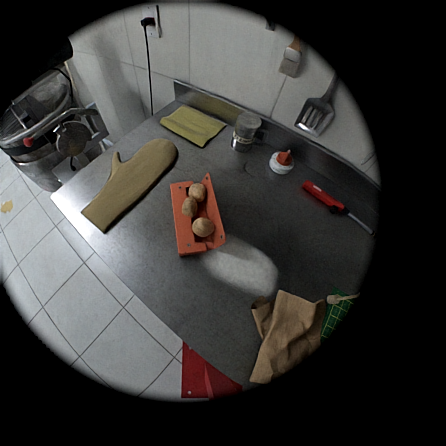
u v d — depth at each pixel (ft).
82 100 4.677
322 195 1.477
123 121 3.963
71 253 4.204
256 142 1.773
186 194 1.504
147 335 3.363
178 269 1.287
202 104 2.071
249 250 1.338
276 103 1.572
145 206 1.547
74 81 4.113
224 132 1.971
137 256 1.342
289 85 1.376
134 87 2.799
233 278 1.246
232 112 1.881
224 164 1.749
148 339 3.326
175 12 1.459
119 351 3.206
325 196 1.468
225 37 1.408
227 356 1.013
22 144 2.055
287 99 1.475
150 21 1.628
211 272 1.271
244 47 1.378
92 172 1.747
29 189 5.189
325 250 1.311
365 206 1.481
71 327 3.400
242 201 1.546
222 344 1.050
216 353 1.025
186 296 1.201
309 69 1.171
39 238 4.397
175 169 1.735
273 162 1.644
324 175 1.647
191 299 1.191
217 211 1.297
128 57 2.356
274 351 0.929
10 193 5.147
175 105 2.240
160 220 1.480
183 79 2.074
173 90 2.315
